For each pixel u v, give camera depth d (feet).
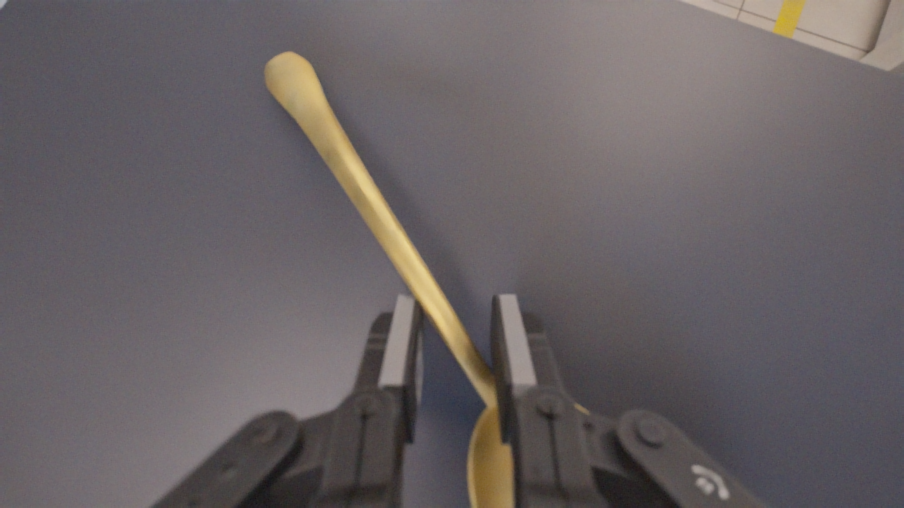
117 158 0.510
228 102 0.522
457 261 0.467
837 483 0.406
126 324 0.465
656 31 0.523
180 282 0.473
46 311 0.471
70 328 0.466
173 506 0.211
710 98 0.500
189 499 0.212
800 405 0.422
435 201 0.484
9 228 0.495
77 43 0.549
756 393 0.426
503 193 0.483
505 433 0.314
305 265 0.473
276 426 0.246
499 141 0.498
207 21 0.550
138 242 0.486
